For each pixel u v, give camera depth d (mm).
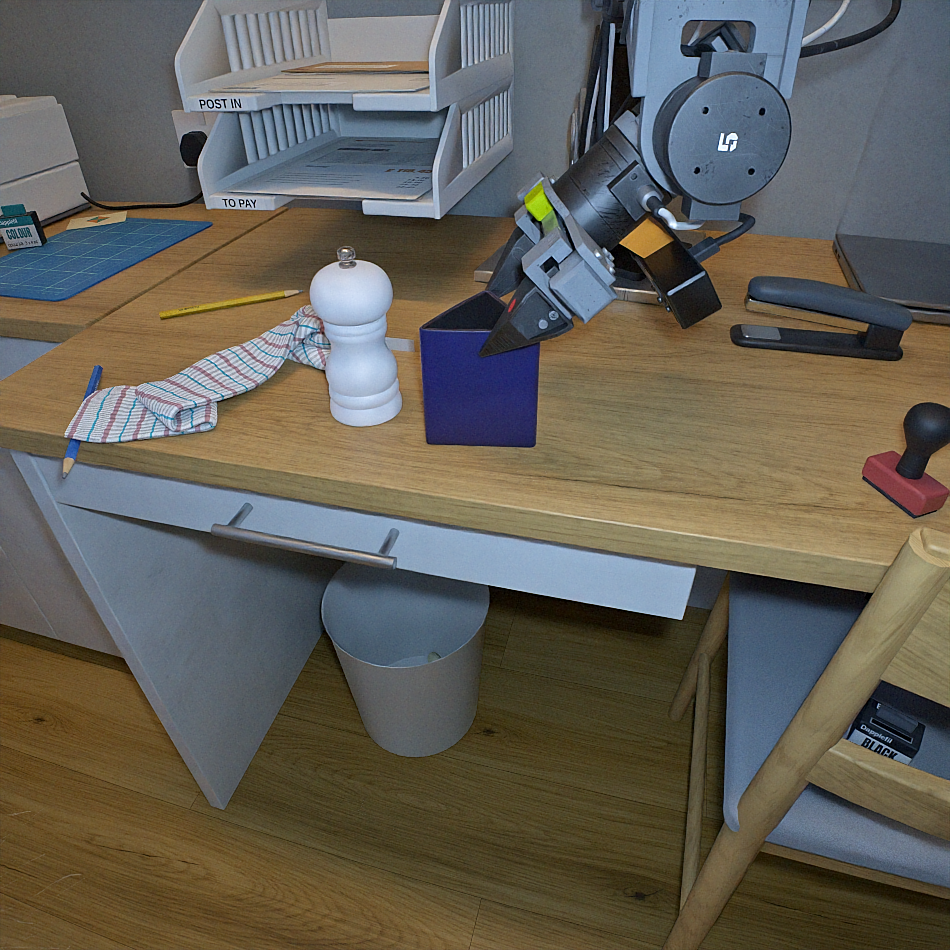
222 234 892
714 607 882
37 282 756
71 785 1010
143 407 509
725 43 356
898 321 534
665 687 1141
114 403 507
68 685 1164
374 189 635
